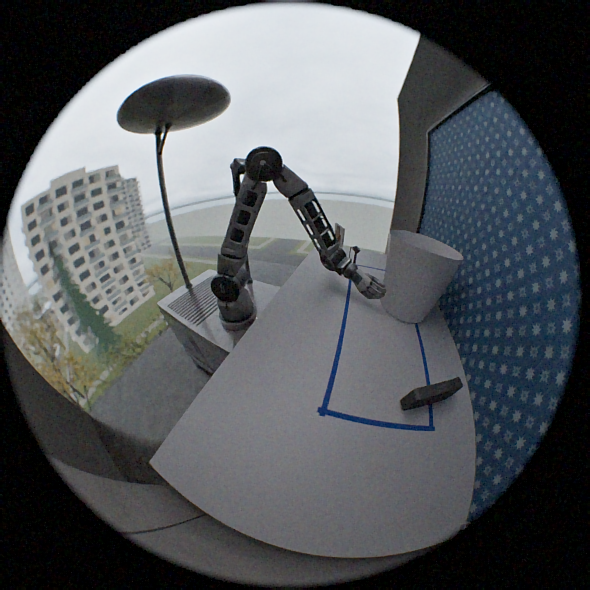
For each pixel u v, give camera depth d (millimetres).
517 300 142
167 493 121
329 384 355
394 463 177
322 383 358
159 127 390
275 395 337
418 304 438
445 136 328
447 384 231
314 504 136
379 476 163
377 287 509
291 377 375
